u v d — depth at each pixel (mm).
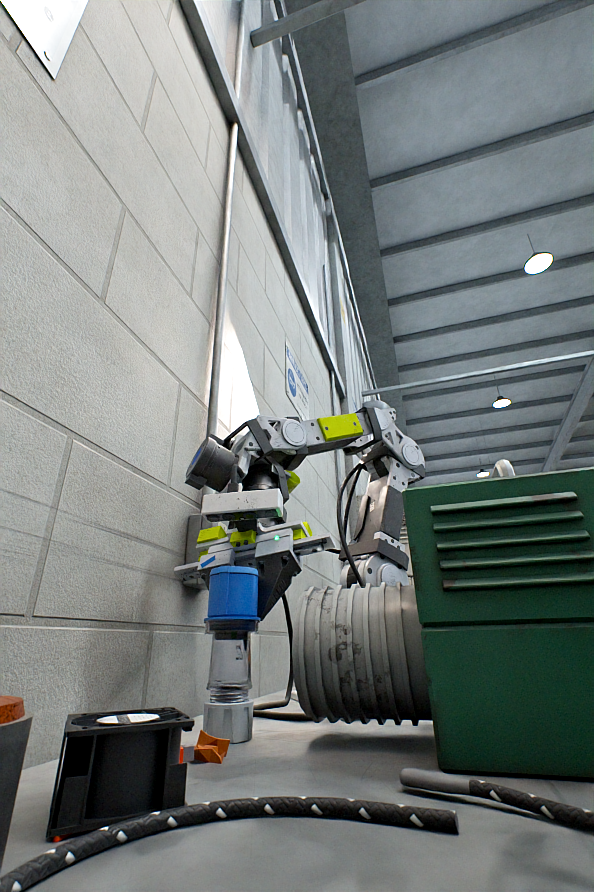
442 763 264
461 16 5189
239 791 238
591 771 242
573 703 256
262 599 444
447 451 17411
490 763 257
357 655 344
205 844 175
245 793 235
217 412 816
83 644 458
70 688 434
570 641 269
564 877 146
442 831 183
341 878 148
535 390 13771
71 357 502
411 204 7601
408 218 7874
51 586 430
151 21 838
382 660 338
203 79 1079
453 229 8148
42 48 526
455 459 18028
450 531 317
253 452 649
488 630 284
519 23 5133
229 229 1036
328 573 1630
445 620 295
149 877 151
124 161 672
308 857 163
